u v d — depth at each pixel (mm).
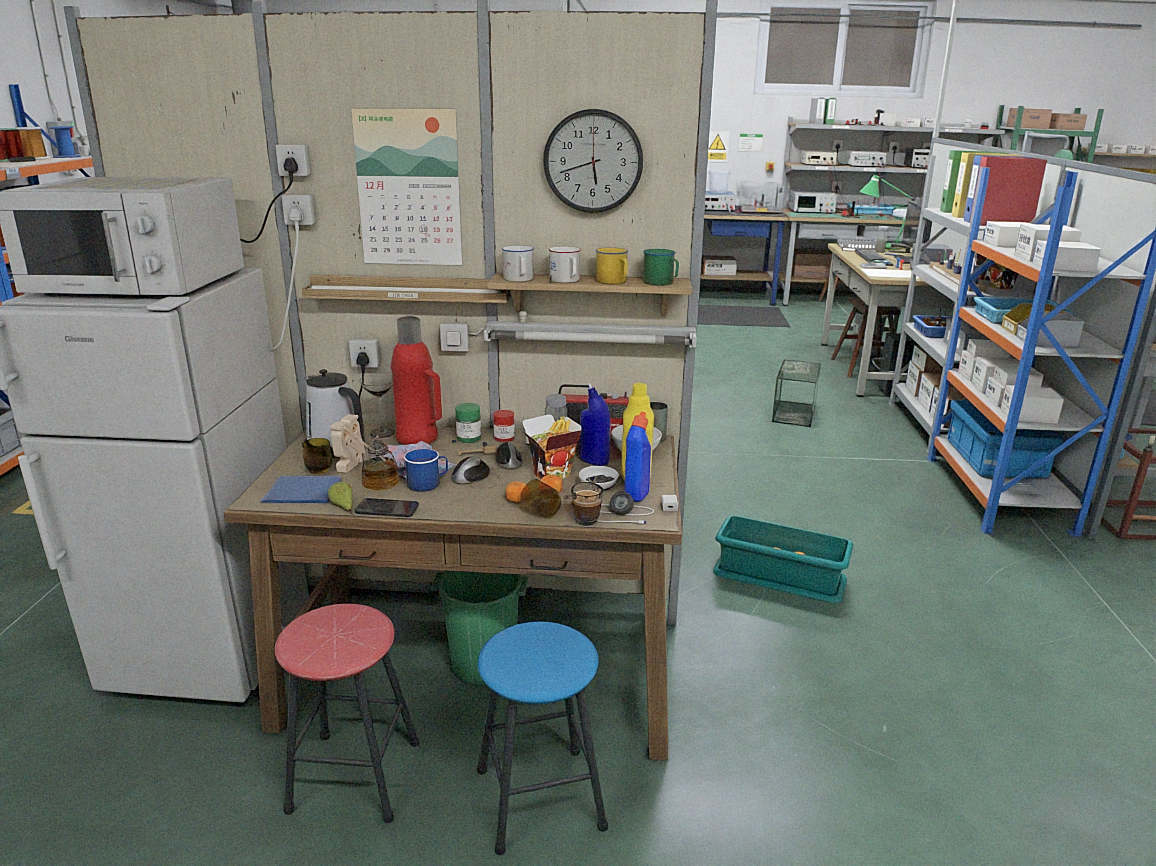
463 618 2433
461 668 2537
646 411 2176
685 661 2667
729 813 2097
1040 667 2640
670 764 2253
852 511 3636
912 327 4588
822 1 6821
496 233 2363
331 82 2231
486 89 2204
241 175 2350
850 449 4270
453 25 2151
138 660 2360
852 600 2995
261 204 2379
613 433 2409
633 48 2142
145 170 2364
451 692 2516
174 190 1960
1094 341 3314
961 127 6959
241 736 2325
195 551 2188
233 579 2301
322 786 2162
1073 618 2891
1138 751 2288
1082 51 6753
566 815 2088
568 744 2320
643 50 2142
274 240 2419
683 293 2255
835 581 2970
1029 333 3131
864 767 2244
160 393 2008
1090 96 6885
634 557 2065
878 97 7030
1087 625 2852
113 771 2189
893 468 4058
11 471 3911
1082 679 2583
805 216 6838
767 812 2100
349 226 2386
